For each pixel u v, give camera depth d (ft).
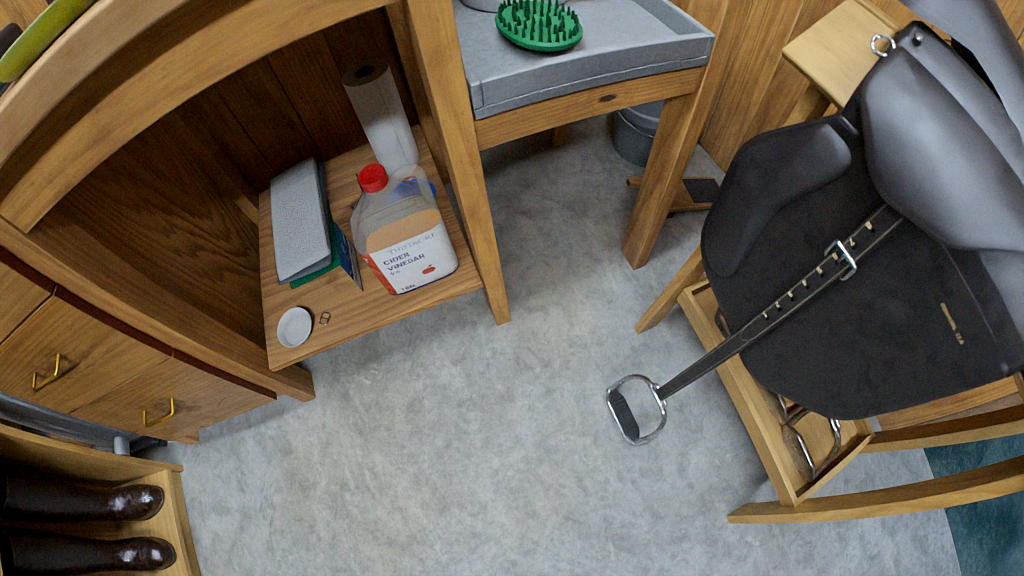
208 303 2.122
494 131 1.514
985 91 0.508
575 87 1.417
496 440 2.829
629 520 2.520
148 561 1.946
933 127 0.609
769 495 2.476
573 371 3.016
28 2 0.751
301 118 2.812
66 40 0.404
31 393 1.158
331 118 2.952
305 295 2.660
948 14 0.514
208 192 2.447
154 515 2.314
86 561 1.456
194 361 1.813
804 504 1.793
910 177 0.682
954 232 0.599
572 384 2.975
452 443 2.833
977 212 0.540
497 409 2.926
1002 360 0.544
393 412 2.949
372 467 2.770
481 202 1.816
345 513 2.617
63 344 1.107
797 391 1.369
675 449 2.710
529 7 1.449
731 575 2.251
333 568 2.426
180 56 0.710
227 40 0.756
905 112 0.660
